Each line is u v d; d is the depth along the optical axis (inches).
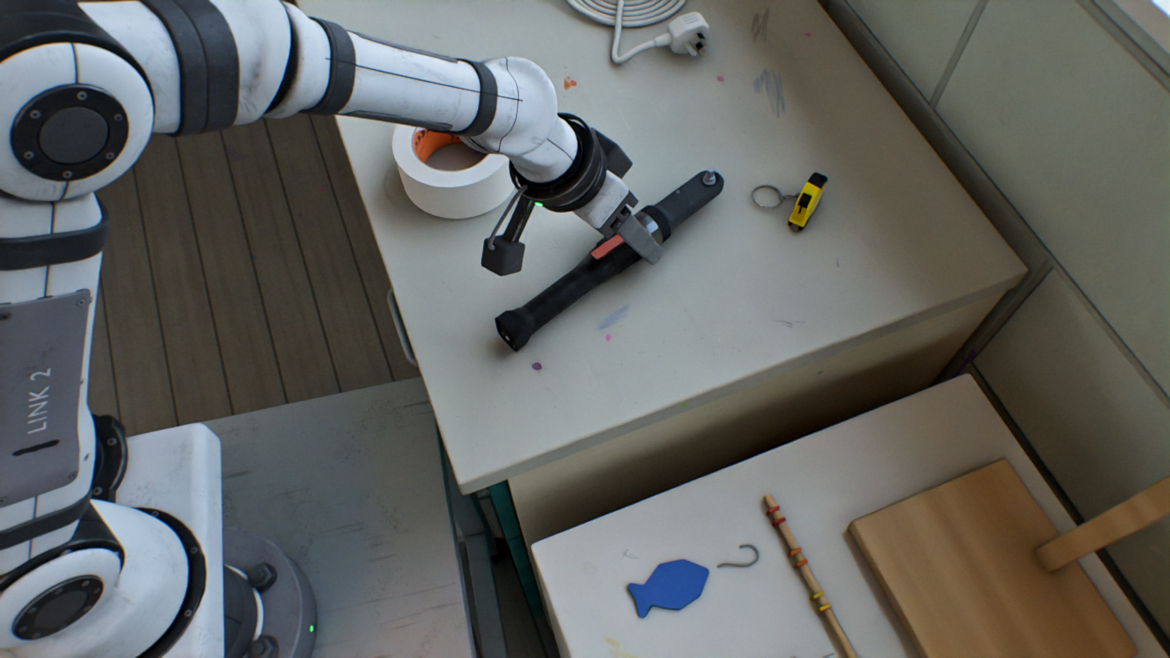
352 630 29.29
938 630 27.30
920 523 29.00
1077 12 25.80
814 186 29.97
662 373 28.40
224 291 67.63
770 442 36.91
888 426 31.51
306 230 70.41
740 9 36.93
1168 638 31.20
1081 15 25.70
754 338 28.98
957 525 28.94
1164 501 22.19
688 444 32.73
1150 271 26.44
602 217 24.83
